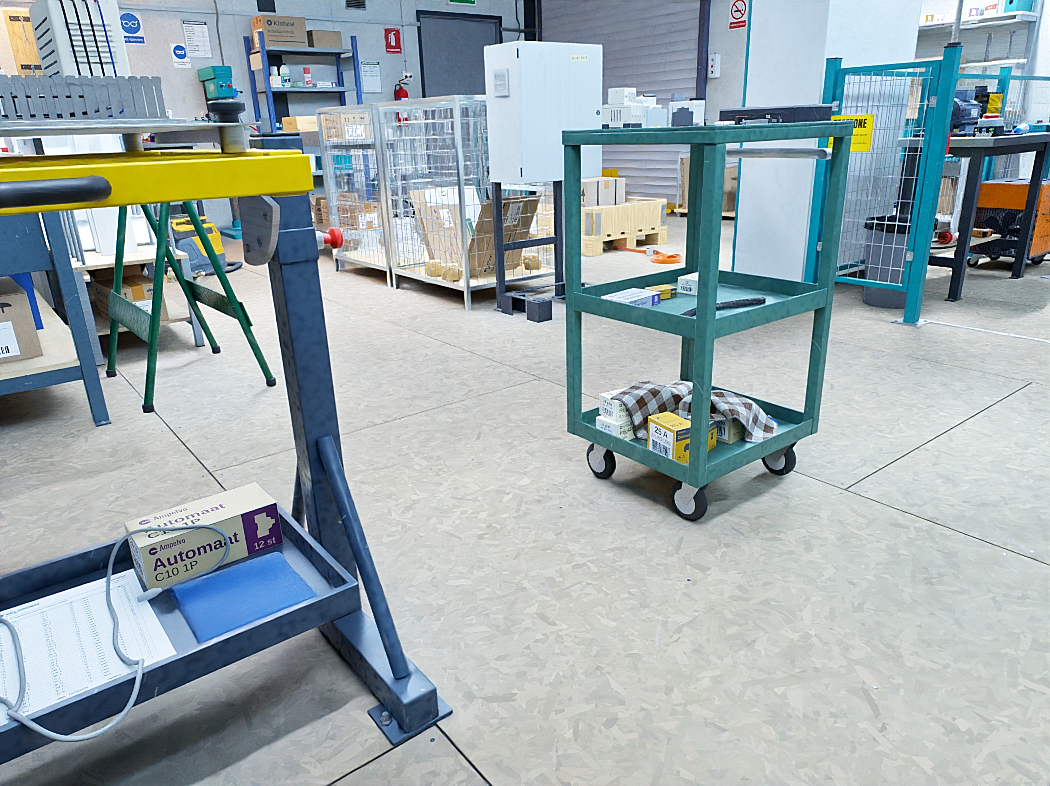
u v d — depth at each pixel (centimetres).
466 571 157.5
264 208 99.4
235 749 113.6
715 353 300.0
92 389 243.1
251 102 722.0
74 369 239.1
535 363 295.1
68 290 231.7
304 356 115.4
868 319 342.6
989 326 324.8
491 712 119.1
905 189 377.1
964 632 133.8
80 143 311.6
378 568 159.6
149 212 292.9
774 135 147.7
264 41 671.5
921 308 358.9
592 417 199.5
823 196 352.2
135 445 228.7
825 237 172.6
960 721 114.2
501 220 370.3
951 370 270.7
